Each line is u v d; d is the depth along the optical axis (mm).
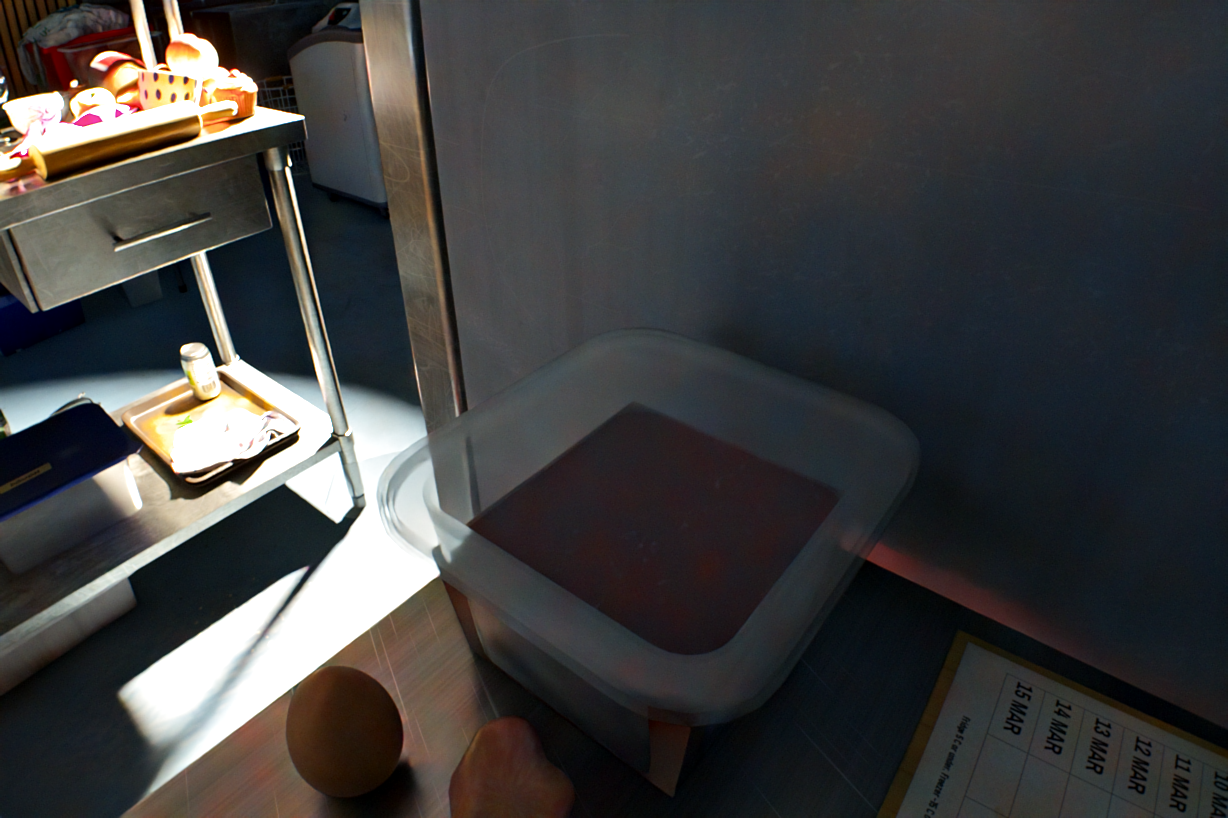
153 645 1387
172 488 1451
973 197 287
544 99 404
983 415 326
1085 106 246
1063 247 273
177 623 1435
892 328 336
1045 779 269
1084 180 258
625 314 440
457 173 478
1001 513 342
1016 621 362
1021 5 244
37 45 2142
